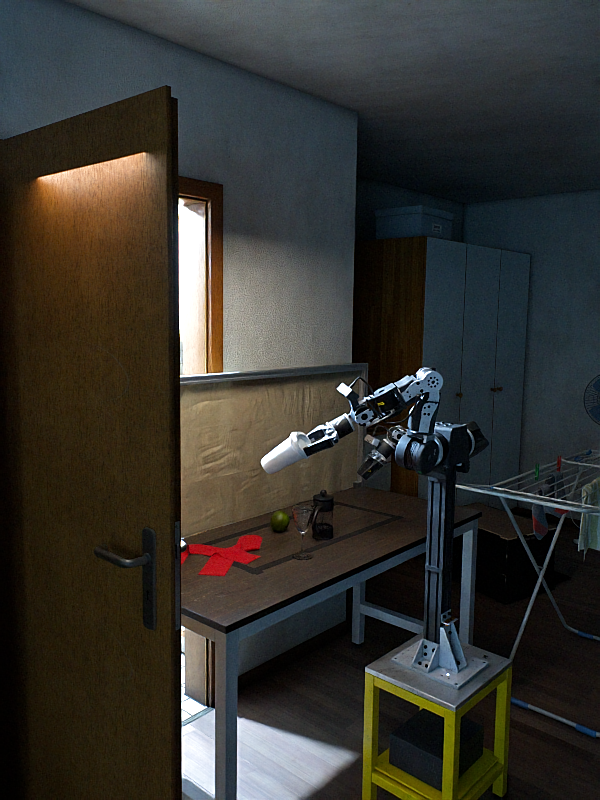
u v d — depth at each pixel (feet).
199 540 7.923
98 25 7.041
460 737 7.127
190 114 7.985
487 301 15.678
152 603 4.750
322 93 9.383
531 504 17.761
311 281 9.819
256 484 8.851
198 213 8.377
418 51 7.869
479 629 11.389
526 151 12.515
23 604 6.125
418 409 6.378
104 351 4.946
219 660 5.908
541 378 17.319
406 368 14.103
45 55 6.660
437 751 6.894
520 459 17.862
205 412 8.105
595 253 16.222
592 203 16.182
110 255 4.798
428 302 13.812
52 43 6.701
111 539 5.080
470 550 9.245
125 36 7.278
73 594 5.518
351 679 9.767
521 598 12.607
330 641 10.863
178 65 7.804
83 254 5.027
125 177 4.606
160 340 4.494
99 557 4.817
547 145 12.071
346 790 7.515
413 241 13.756
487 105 9.832
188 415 7.893
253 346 9.076
